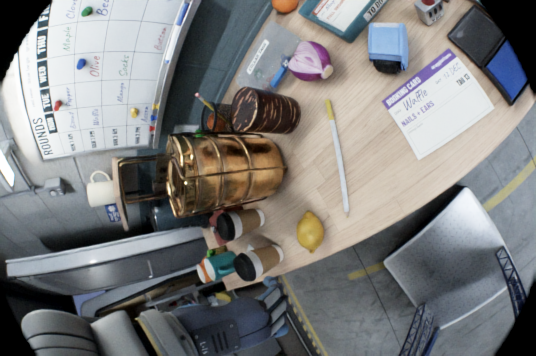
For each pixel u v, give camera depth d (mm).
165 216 590
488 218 427
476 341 391
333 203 315
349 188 289
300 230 319
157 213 576
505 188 415
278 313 168
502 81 71
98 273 655
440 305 585
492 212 486
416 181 206
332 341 1376
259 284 2149
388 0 156
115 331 77
